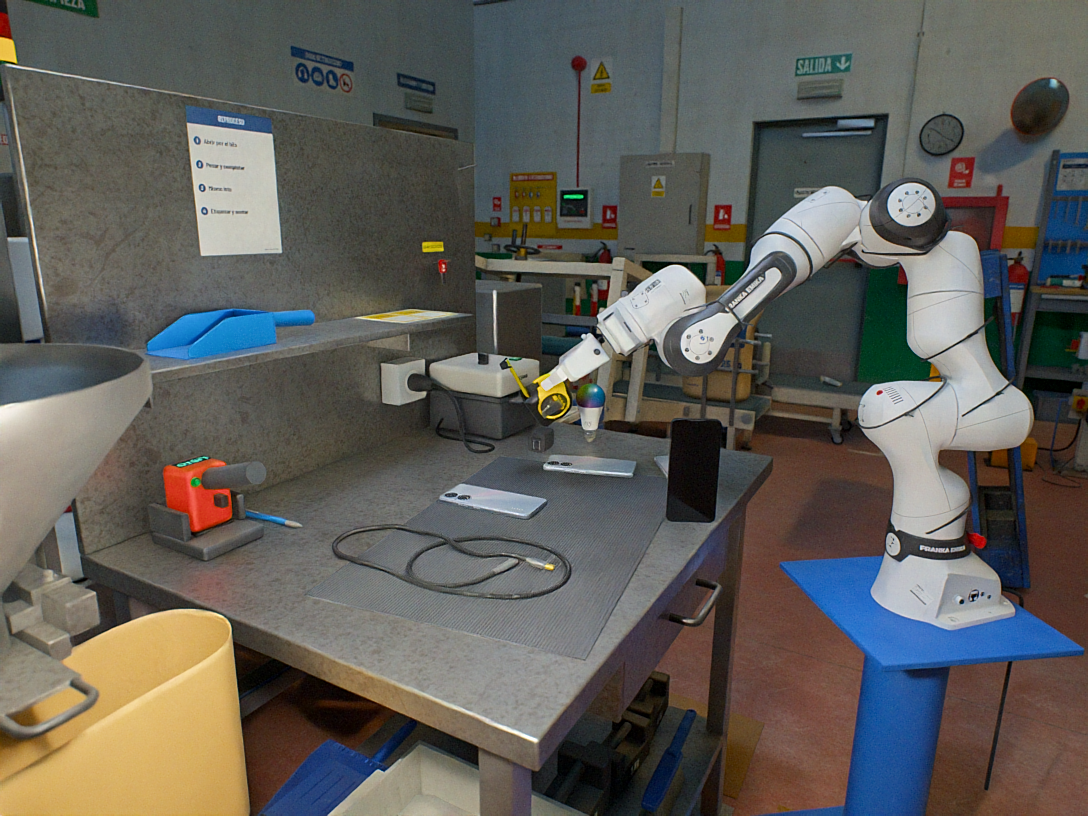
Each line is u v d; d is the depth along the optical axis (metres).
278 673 1.766
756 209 6.016
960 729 1.912
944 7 4.997
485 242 7.255
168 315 1.041
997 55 4.908
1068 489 3.669
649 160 6.028
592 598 0.878
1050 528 3.192
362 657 0.760
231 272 1.122
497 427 1.502
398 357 1.491
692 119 5.998
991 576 1.201
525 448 1.467
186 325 1.020
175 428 1.074
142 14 4.156
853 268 5.744
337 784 1.406
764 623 2.411
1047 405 4.923
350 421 1.393
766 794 1.688
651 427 4.717
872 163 5.524
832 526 3.193
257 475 0.950
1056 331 5.069
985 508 3.226
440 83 6.503
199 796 0.698
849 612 1.212
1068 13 4.681
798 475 3.839
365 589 0.894
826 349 5.974
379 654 0.765
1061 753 1.828
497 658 0.760
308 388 1.290
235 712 0.739
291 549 1.008
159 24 4.248
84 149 0.914
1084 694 2.060
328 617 0.836
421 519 1.106
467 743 1.524
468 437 1.539
